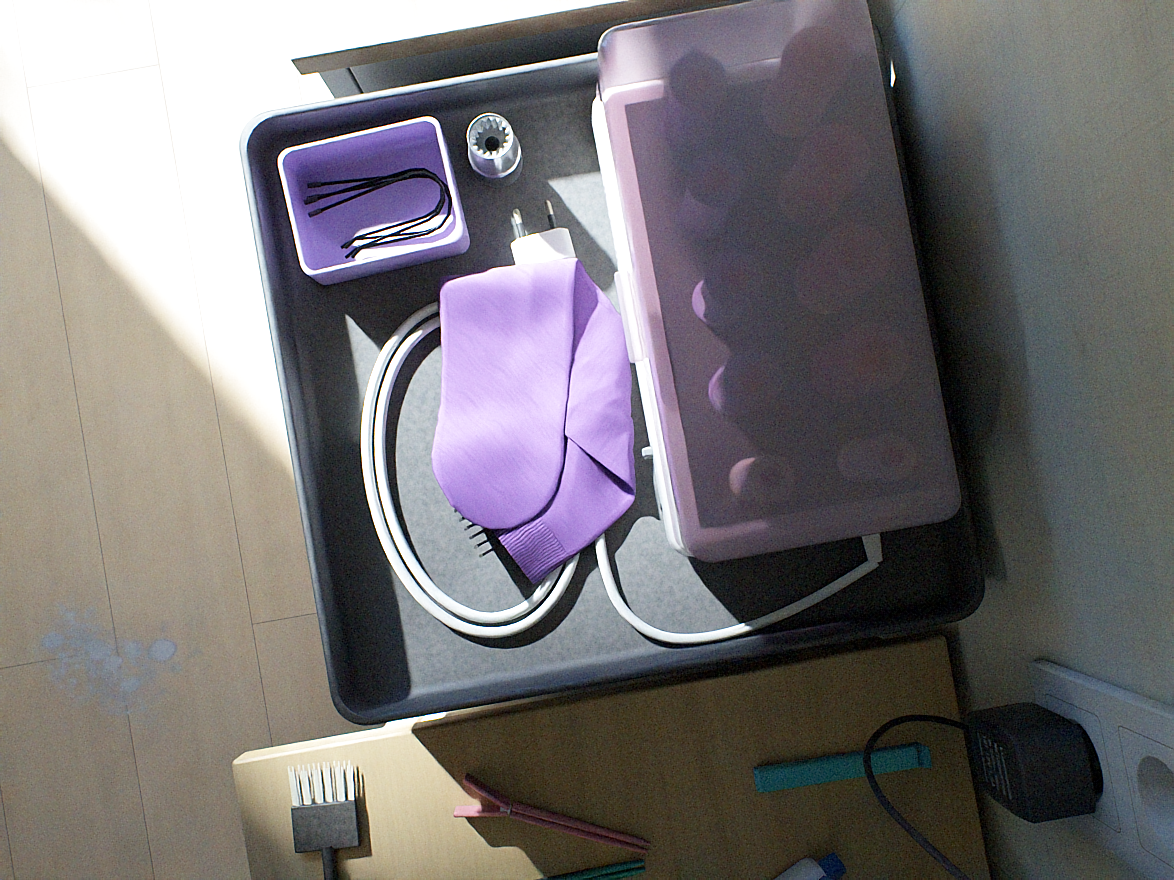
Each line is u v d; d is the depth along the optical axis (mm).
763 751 642
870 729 642
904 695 643
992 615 592
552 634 589
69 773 1399
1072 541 476
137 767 1399
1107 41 379
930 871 639
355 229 595
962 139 519
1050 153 434
